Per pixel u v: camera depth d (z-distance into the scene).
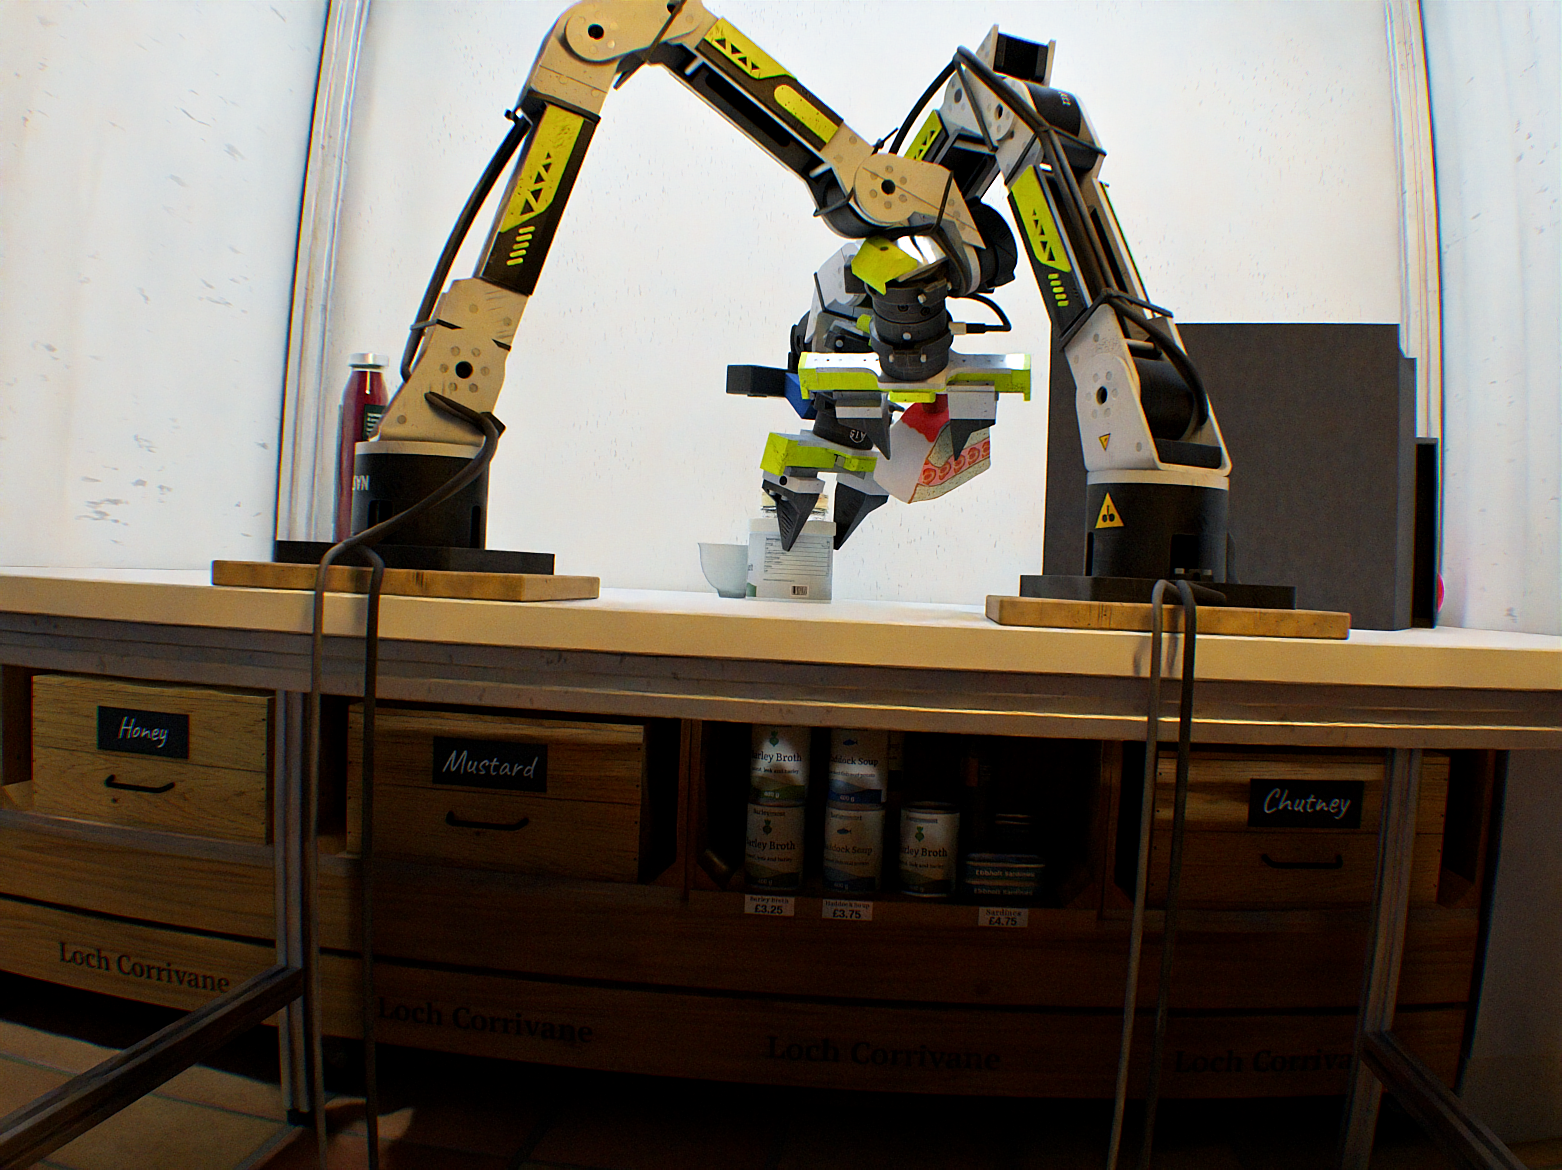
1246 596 0.907
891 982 1.806
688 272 1.774
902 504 1.748
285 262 1.756
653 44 1.034
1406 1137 1.812
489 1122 1.848
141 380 1.416
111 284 1.330
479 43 1.797
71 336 1.269
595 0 1.023
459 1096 1.936
